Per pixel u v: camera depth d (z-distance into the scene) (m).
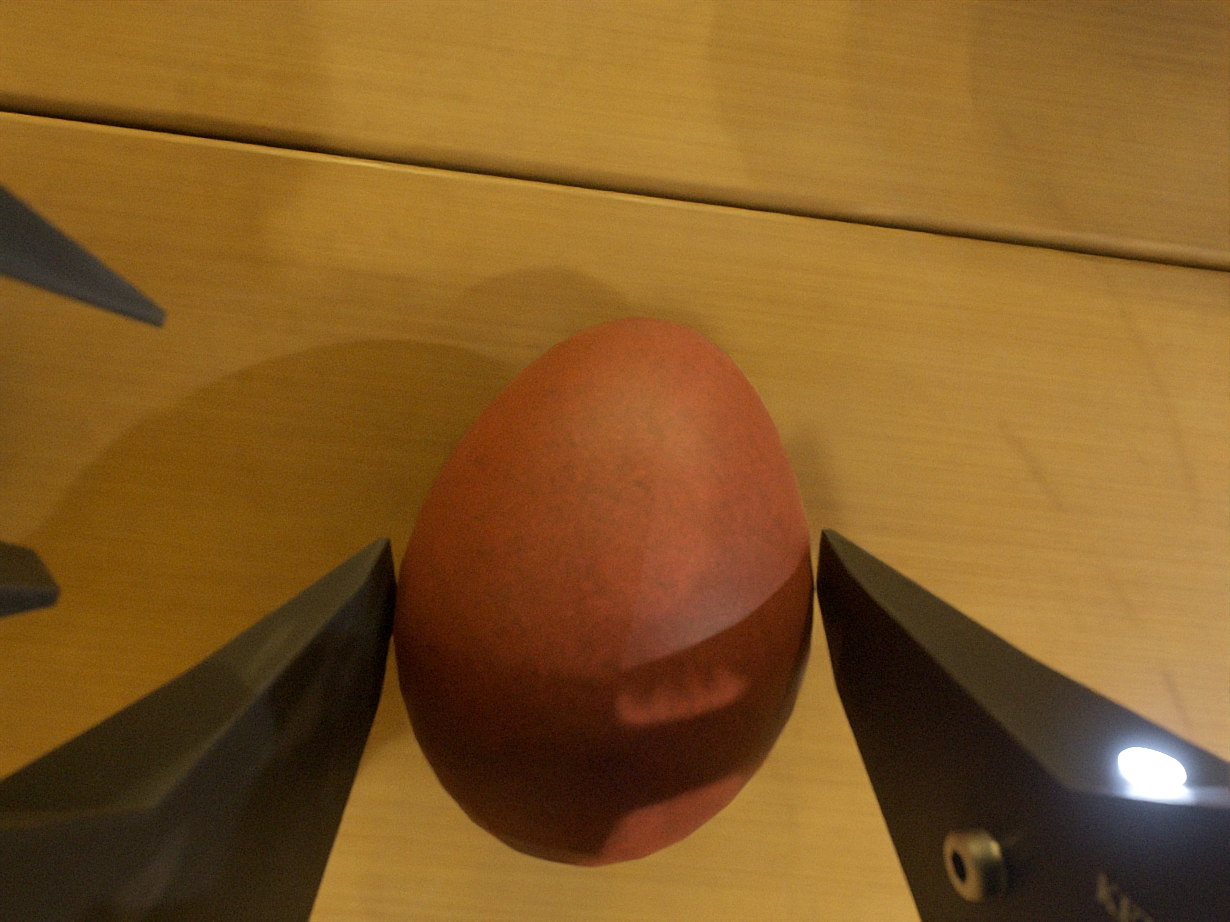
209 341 0.163
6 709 0.150
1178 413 0.175
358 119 0.173
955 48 0.185
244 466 0.160
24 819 0.062
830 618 0.120
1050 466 0.172
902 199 0.179
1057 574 0.168
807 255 0.175
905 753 0.099
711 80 0.180
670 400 0.114
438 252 0.170
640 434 0.110
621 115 0.177
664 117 0.178
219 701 0.085
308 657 0.096
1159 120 0.186
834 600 0.118
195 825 0.076
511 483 0.109
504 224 0.171
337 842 0.151
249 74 0.173
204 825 0.078
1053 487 0.171
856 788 0.159
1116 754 0.075
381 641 0.118
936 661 0.090
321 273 0.167
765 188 0.177
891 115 0.182
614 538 0.103
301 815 0.096
